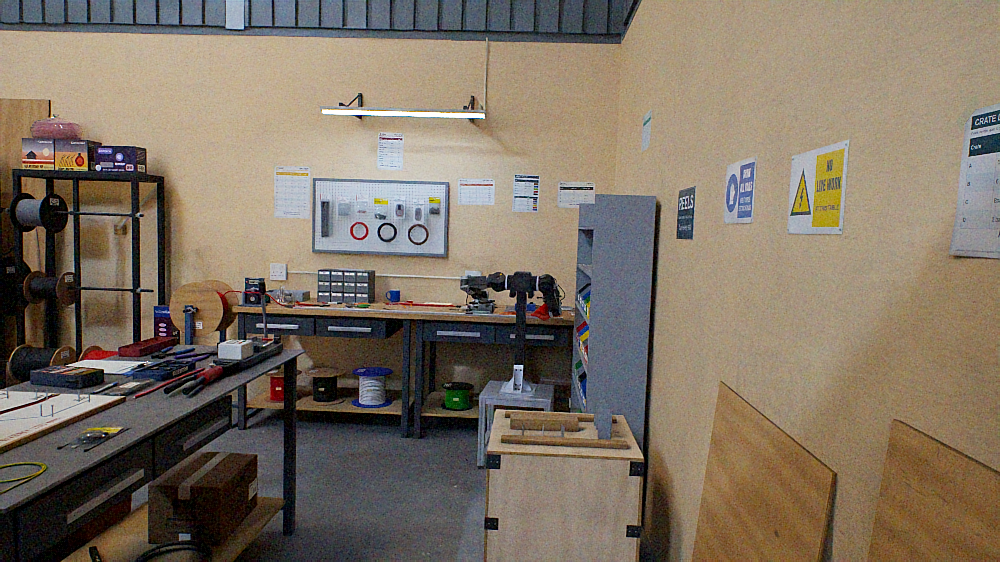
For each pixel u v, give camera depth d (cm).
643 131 386.6
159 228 529.5
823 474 135.1
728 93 216.7
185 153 532.7
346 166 527.0
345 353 539.5
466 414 468.0
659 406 310.1
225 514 270.2
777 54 173.2
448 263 529.3
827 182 140.3
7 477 151.3
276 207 532.3
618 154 501.4
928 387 102.5
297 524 327.6
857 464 123.5
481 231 525.9
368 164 526.0
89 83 531.9
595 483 258.7
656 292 328.3
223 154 531.2
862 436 122.1
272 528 322.4
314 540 311.7
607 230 324.8
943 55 101.9
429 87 518.8
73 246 543.6
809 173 149.7
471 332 455.4
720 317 216.1
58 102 534.4
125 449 192.7
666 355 298.7
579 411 431.9
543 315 463.3
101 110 533.2
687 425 254.9
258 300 469.2
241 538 274.6
